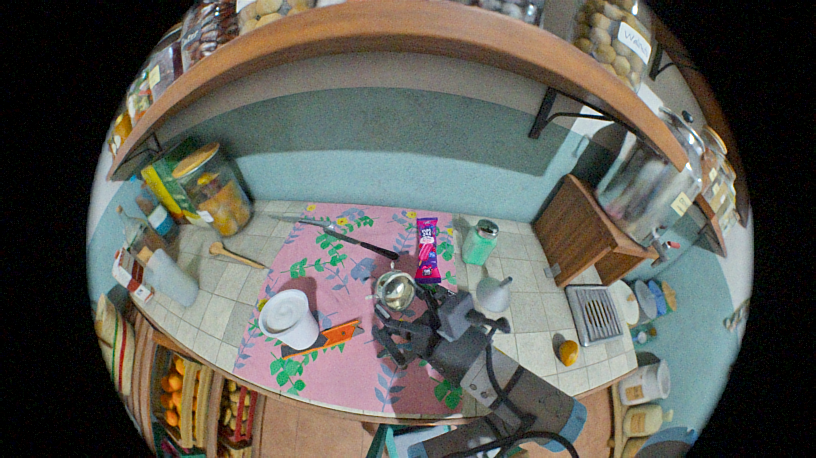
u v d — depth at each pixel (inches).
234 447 15.32
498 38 2.93
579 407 4.55
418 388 11.22
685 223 16.80
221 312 11.77
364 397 10.46
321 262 16.32
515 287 16.83
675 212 6.70
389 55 9.74
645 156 7.35
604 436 25.96
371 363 11.92
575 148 13.94
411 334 9.31
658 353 26.91
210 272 13.69
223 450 13.79
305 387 10.15
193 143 11.06
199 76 2.30
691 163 3.99
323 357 11.65
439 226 20.53
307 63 9.46
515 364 6.75
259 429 22.85
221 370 8.99
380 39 3.82
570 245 15.78
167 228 13.18
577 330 14.22
